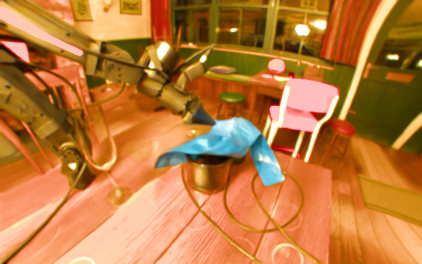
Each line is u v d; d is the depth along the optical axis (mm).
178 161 428
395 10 1380
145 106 2572
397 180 1333
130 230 280
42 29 130
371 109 1888
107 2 2096
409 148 1790
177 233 288
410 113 1646
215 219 319
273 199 366
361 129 2068
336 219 1015
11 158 1293
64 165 289
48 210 280
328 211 330
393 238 867
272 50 2351
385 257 777
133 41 2974
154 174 415
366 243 838
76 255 220
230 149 298
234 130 385
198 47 2784
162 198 354
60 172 377
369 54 1629
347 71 1866
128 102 2697
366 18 1409
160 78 319
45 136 254
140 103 2673
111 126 1992
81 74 2044
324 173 442
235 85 2366
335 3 1534
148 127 615
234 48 2607
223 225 308
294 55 2227
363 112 1968
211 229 300
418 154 1770
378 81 1699
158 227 294
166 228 294
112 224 284
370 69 1693
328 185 401
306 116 1089
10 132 526
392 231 904
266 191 387
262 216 328
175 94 342
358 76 1802
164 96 335
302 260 241
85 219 281
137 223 295
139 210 322
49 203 293
